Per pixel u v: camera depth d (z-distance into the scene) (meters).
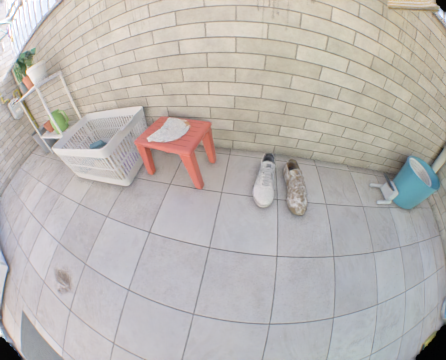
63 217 0.558
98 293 0.354
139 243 0.517
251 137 0.784
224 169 0.766
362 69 0.376
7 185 0.677
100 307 0.317
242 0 0.326
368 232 0.474
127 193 0.677
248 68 0.527
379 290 0.283
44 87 0.657
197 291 0.408
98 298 0.340
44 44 0.380
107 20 0.380
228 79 0.579
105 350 0.192
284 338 0.271
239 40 0.448
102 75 0.612
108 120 0.805
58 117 0.697
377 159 0.659
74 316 0.251
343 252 0.444
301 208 0.552
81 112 0.835
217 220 0.587
